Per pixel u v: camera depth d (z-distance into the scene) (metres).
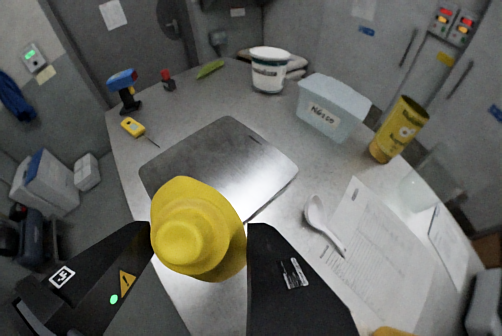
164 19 1.264
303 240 0.223
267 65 0.374
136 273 0.081
